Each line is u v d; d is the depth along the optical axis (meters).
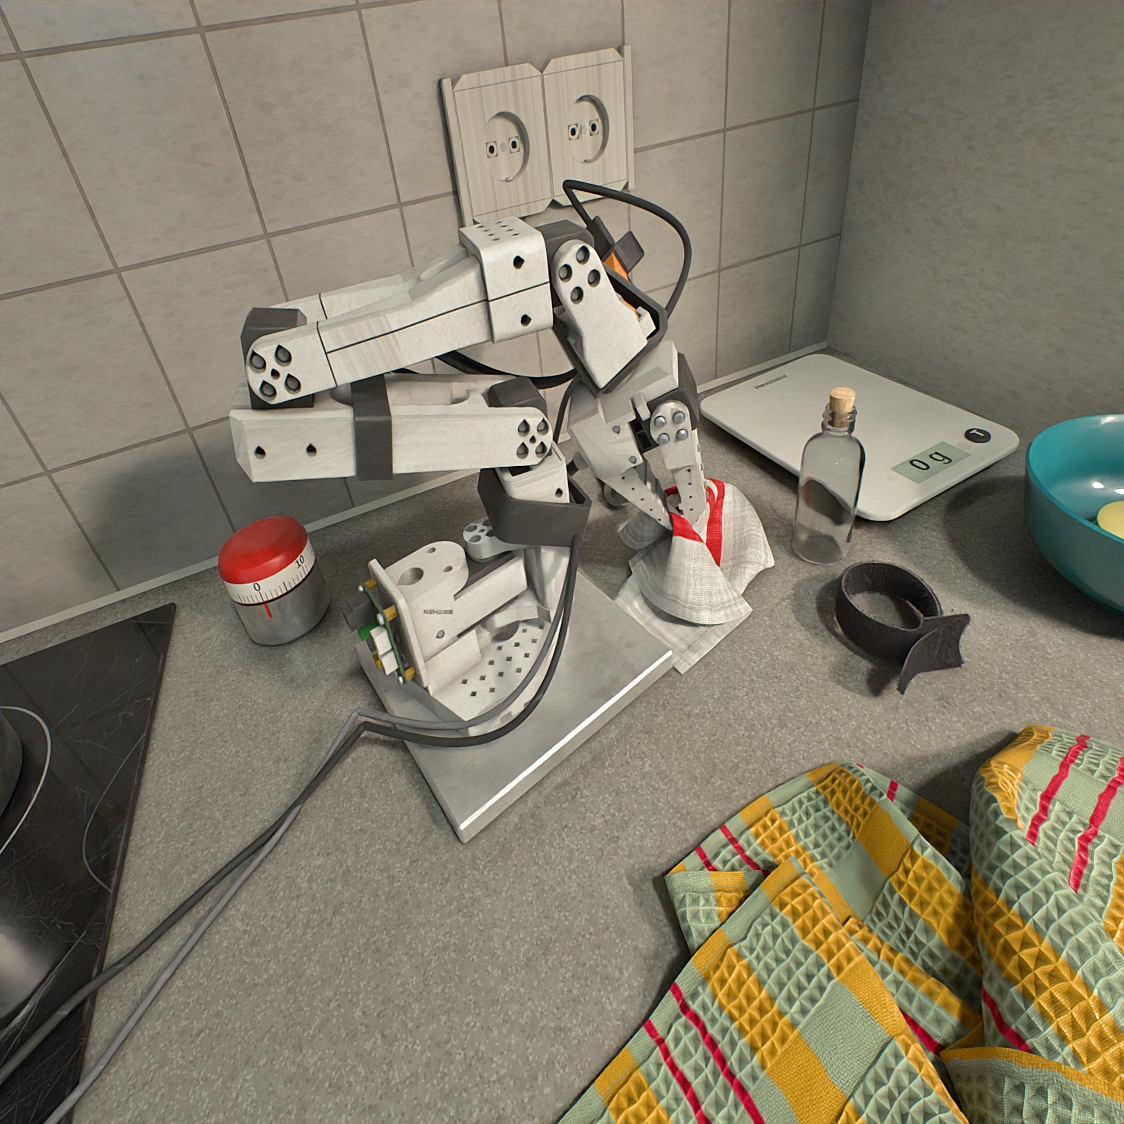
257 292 0.435
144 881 0.306
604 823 0.296
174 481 0.469
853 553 0.416
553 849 0.290
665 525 0.375
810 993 0.218
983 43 0.448
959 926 0.225
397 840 0.304
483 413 0.273
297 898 0.289
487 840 0.298
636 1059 0.224
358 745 0.351
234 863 0.301
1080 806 0.241
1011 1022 0.191
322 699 0.381
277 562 0.396
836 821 0.274
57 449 0.430
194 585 0.492
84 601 0.483
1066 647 0.336
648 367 0.302
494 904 0.275
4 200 0.363
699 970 0.232
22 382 0.405
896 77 0.517
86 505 0.453
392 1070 0.234
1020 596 0.368
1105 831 0.234
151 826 0.329
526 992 0.247
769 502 0.472
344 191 0.429
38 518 0.444
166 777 0.352
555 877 0.280
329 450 0.254
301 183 0.417
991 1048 0.190
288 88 0.392
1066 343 0.448
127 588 0.491
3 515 0.434
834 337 0.660
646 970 0.247
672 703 0.344
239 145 0.395
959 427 0.481
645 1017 0.235
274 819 0.322
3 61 0.338
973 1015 0.209
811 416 0.525
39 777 0.356
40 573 0.461
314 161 0.414
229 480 0.485
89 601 0.484
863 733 0.314
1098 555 0.316
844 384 0.560
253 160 0.401
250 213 0.413
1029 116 0.432
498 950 0.260
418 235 0.460
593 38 0.448
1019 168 0.447
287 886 0.294
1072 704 0.310
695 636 0.376
